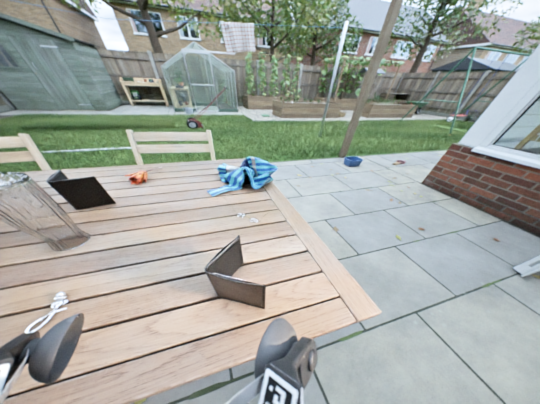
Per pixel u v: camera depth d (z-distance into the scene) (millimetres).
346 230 1514
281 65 7578
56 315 306
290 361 90
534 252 1400
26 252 408
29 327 287
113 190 638
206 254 425
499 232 1582
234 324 306
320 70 7921
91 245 432
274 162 2710
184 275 378
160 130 3908
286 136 3959
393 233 1509
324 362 791
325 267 410
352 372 768
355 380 748
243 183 723
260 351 102
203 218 534
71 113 4849
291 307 334
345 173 2484
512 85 1526
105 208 555
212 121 4882
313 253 442
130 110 5942
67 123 3658
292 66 7711
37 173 717
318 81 8409
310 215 1664
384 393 720
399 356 821
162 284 360
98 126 3730
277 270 398
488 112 1686
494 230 1602
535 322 970
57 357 117
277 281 378
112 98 6063
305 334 299
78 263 391
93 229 477
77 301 336
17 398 227
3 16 3967
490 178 1751
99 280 361
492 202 1777
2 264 381
